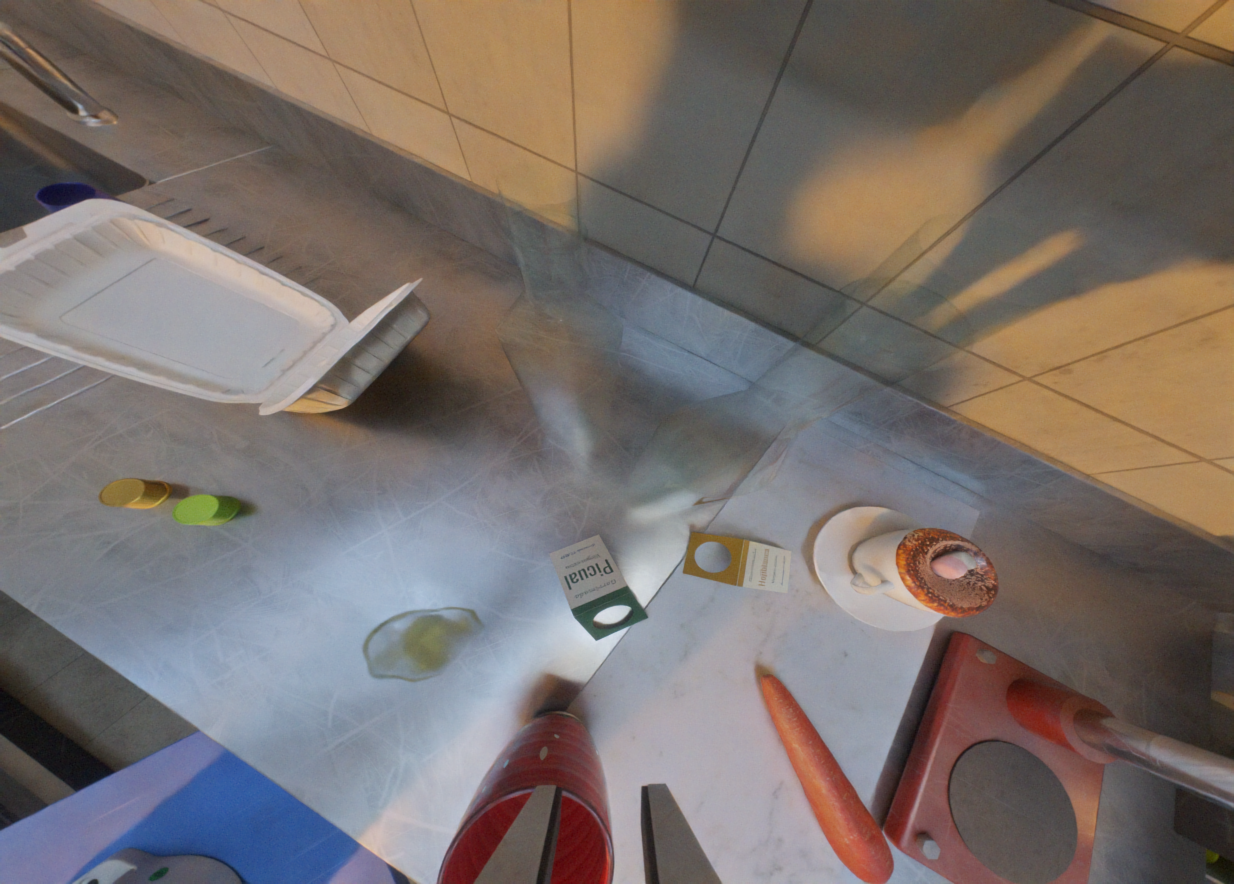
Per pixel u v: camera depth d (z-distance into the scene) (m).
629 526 0.323
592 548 0.302
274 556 0.279
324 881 0.282
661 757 0.255
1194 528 0.291
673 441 0.364
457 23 0.235
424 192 0.398
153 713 0.868
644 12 0.185
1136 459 0.268
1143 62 0.131
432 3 0.232
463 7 0.225
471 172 0.348
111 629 0.249
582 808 0.212
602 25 0.199
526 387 0.369
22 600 0.249
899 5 0.146
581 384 0.378
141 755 0.836
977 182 0.180
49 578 0.256
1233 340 0.184
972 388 0.284
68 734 0.836
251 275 0.328
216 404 0.322
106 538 0.270
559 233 0.348
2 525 0.266
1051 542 0.370
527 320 0.404
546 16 0.208
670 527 0.327
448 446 0.333
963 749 0.267
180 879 0.263
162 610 0.257
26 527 0.267
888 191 0.201
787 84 0.183
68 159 0.538
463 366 0.370
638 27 0.192
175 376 0.297
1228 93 0.128
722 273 0.306
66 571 0.259
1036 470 0.313
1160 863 0.268
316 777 0.231
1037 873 0.241
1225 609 0.349
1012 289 0.212
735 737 0.265
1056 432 0.281
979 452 0.328
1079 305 0.203
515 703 0.260
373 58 0.290
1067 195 0.168
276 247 0.403
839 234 0.233
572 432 0.354
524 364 0.380
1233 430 0.220
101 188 0.582
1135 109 0.140
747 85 0.191
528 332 0.398
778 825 0.247
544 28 0.213
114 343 0.285
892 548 0.271
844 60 0.166
